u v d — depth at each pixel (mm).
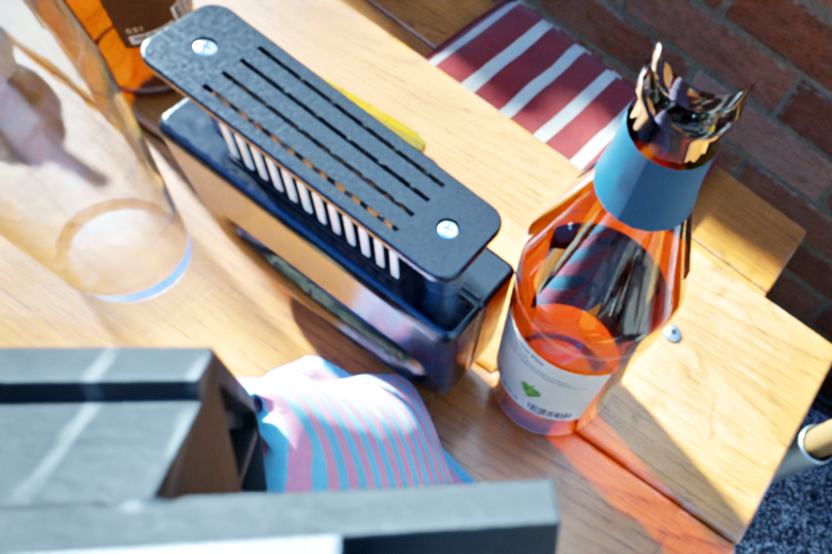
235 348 360
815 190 955
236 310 367
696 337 431
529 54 814
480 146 443
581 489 378
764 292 817
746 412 421
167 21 364
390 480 211
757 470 408
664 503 387
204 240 376
